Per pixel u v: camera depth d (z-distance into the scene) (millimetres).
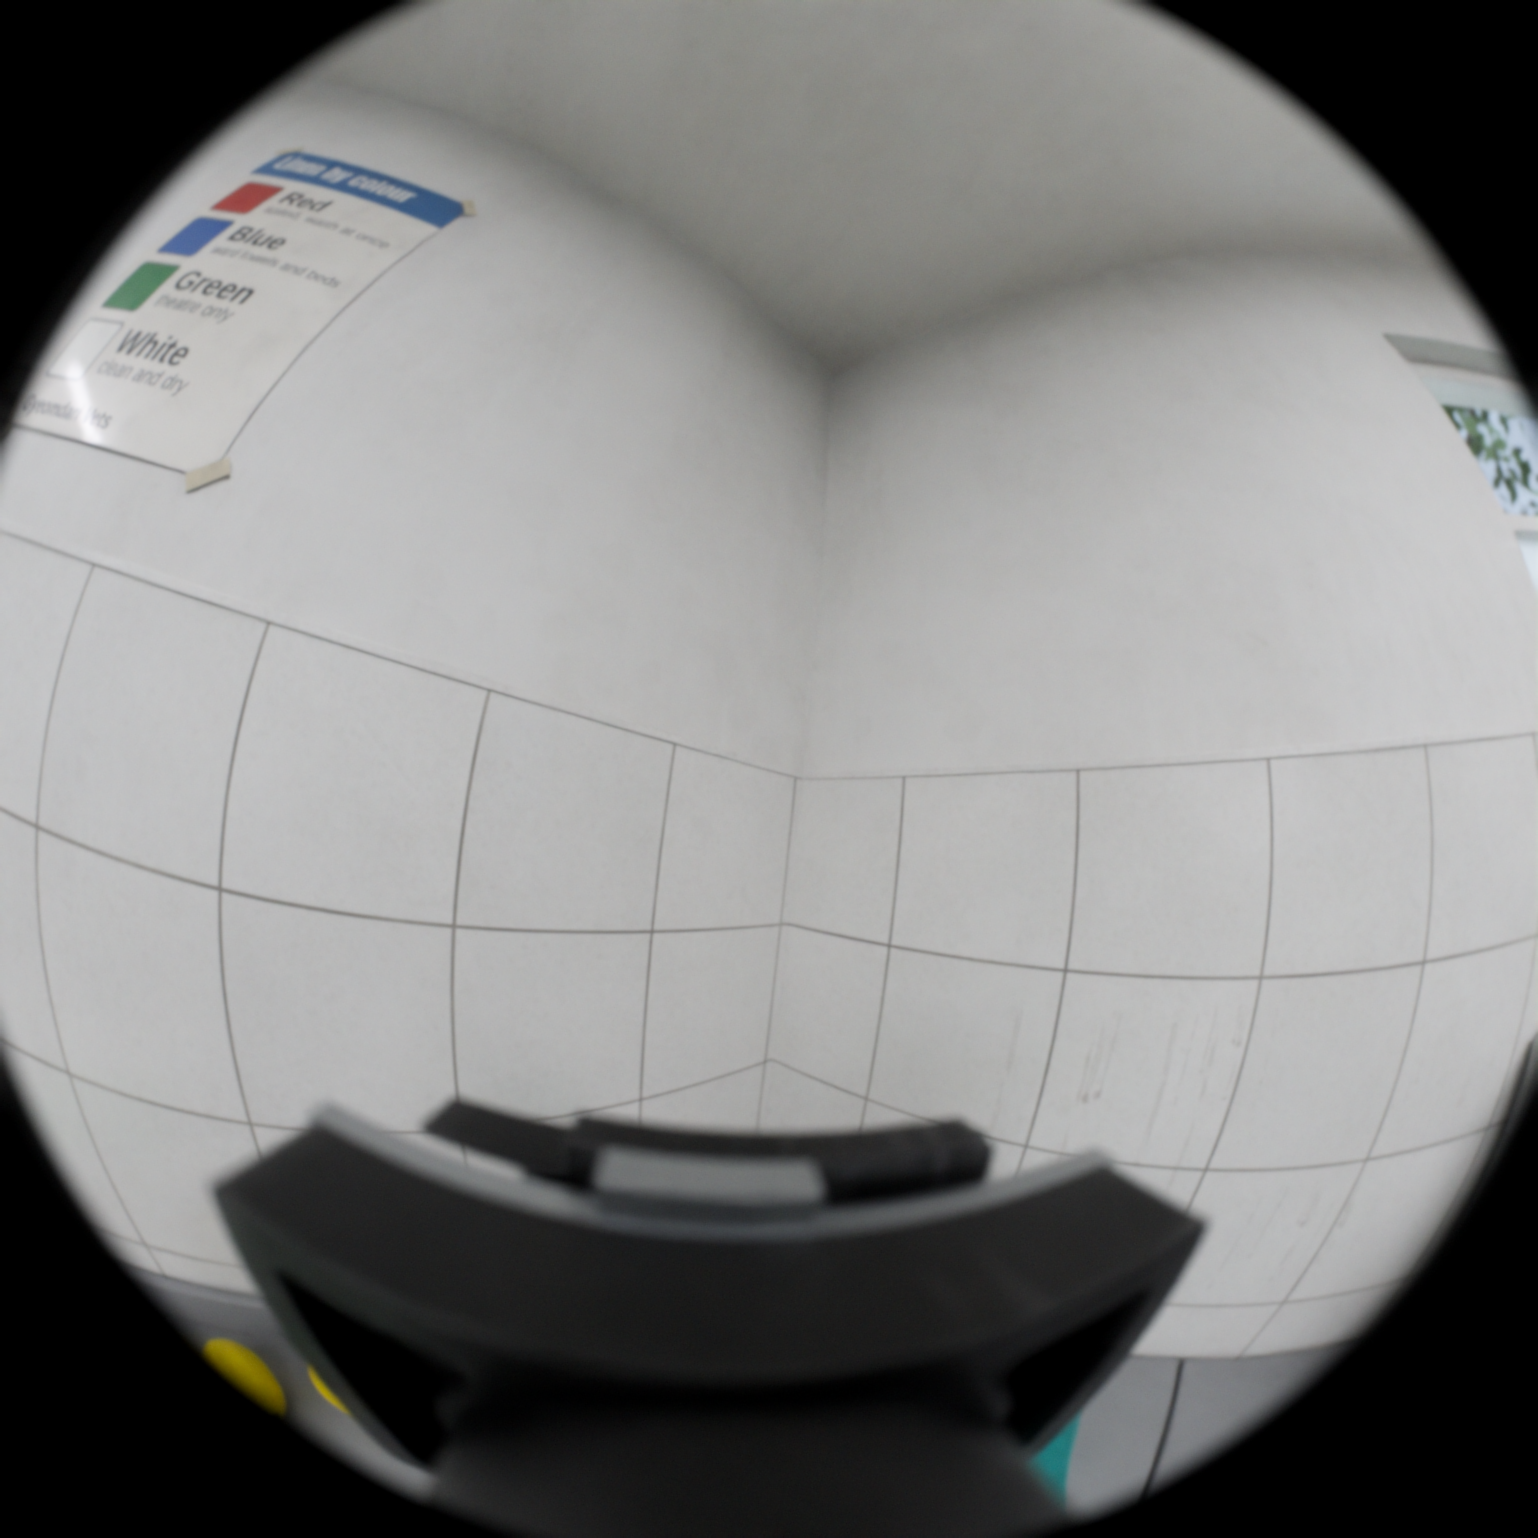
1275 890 240
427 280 238
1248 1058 209
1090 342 431
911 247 484
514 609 364
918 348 670
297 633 220
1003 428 526
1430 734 128
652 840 457
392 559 279
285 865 207
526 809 363
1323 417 192
